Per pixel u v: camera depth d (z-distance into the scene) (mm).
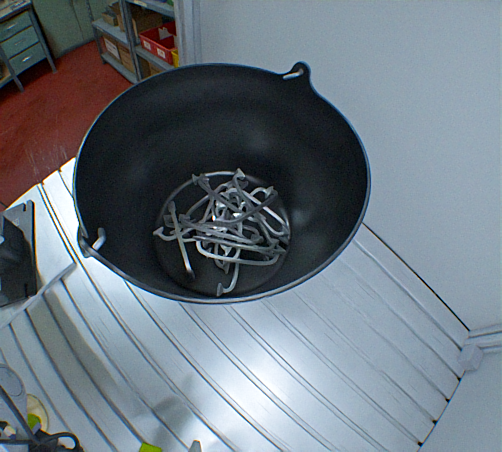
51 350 338
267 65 424
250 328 407
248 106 396
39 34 1592
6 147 1543
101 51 1960
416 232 405
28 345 333
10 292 348
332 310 418
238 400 343
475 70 191
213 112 404
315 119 352
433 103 258
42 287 372
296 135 393
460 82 214
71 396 310
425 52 224
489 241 292
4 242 330
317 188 385
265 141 439
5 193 1361
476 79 197
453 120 250
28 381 304
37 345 337
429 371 371
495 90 186
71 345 358
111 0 2029
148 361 360
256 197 500
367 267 458
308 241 369
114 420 305
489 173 246
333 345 391
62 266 394
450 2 163
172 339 387
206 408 333
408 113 295
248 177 515
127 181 356
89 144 266
